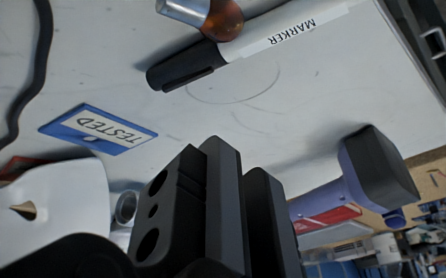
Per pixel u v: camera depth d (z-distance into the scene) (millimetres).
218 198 75
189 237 67
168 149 366
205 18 194
